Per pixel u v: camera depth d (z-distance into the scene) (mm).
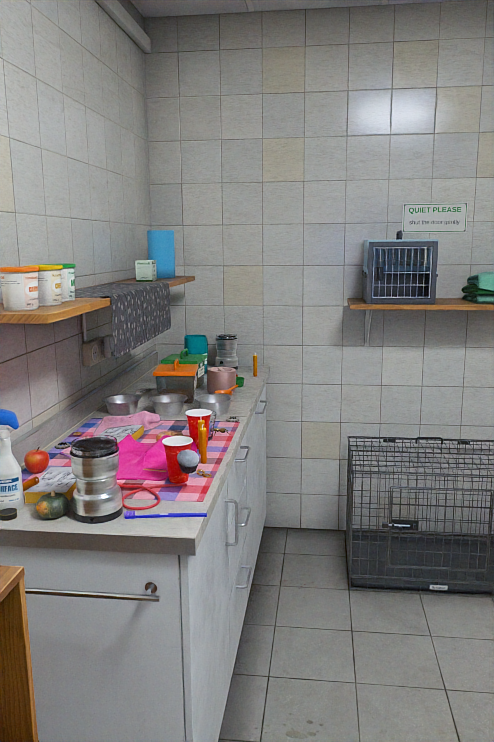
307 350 3204
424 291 3044
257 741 1956
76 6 2180
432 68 2873
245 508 2263
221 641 1860
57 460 1825
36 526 1401
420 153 2951
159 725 1455
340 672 2266
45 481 1587
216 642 1768
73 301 1718
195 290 3212
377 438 3163
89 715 1473
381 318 3127
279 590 2804
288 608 2665
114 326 1851
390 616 2602
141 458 1768
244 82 2982
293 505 3383
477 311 3064
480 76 2855
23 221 1821
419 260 2739
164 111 3053
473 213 2976
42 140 1935
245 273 3163
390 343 3146
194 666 1457
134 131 2863
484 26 2813
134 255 2893
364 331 3150
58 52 2040
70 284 1718
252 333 3221
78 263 2234
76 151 2200
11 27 1734
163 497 1552
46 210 1971
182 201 3129
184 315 3245
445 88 2883
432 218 3000
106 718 1469
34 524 1411
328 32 2895
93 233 2375
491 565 2706
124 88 2712
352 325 3151
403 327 3123
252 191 3079
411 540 3234
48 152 1978
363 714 2063
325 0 2771
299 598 2739
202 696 1565
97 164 2405
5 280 1471
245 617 2604
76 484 1428
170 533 1361
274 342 3216
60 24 2052
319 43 2909
